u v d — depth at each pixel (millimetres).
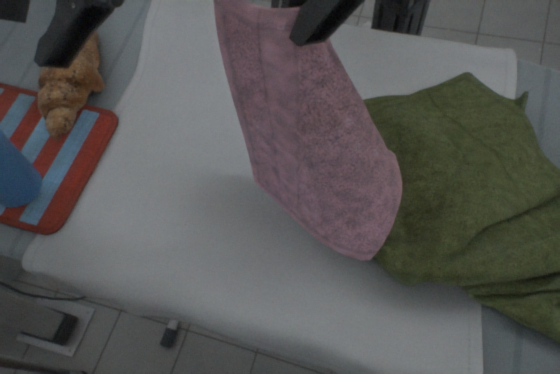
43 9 672
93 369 1329
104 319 1383
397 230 476
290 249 501
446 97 552
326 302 475
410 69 583
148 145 569
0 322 1100
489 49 581
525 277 426
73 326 1372
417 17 777
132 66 620
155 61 618
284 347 469
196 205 530
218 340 1331
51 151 570
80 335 1364
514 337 450
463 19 1723
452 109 542
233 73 357
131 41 638
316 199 423
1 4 441
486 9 1731
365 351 452
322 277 486
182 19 646
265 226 514
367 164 389
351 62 595
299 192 434
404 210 492
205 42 626
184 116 582
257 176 490
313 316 469
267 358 1301
